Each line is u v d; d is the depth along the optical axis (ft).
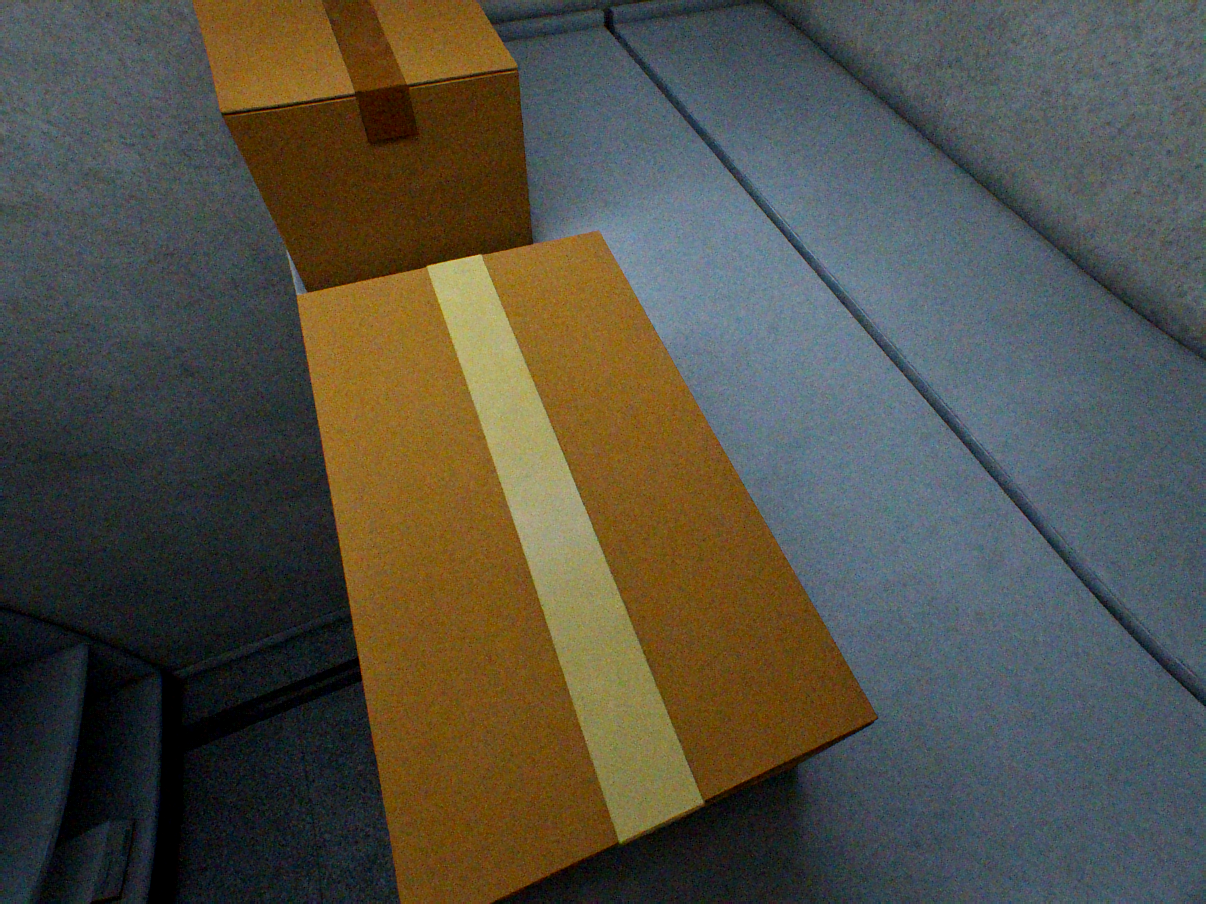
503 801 1.068
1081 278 2.726
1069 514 2.079
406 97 2.002
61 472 4.768
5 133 3.233
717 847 1.523
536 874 1.015
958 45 2.981
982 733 1.694
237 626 7.411
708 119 3.268
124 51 3.116
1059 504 2.098
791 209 2.892
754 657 1.219
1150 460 2.214
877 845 1.542
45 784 5.717
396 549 1.304
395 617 1.228
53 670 6.177
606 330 1.671
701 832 1.539
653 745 1.124
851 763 1.639
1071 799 1.625
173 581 6.281
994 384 2.372
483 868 1.016
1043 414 2.305
